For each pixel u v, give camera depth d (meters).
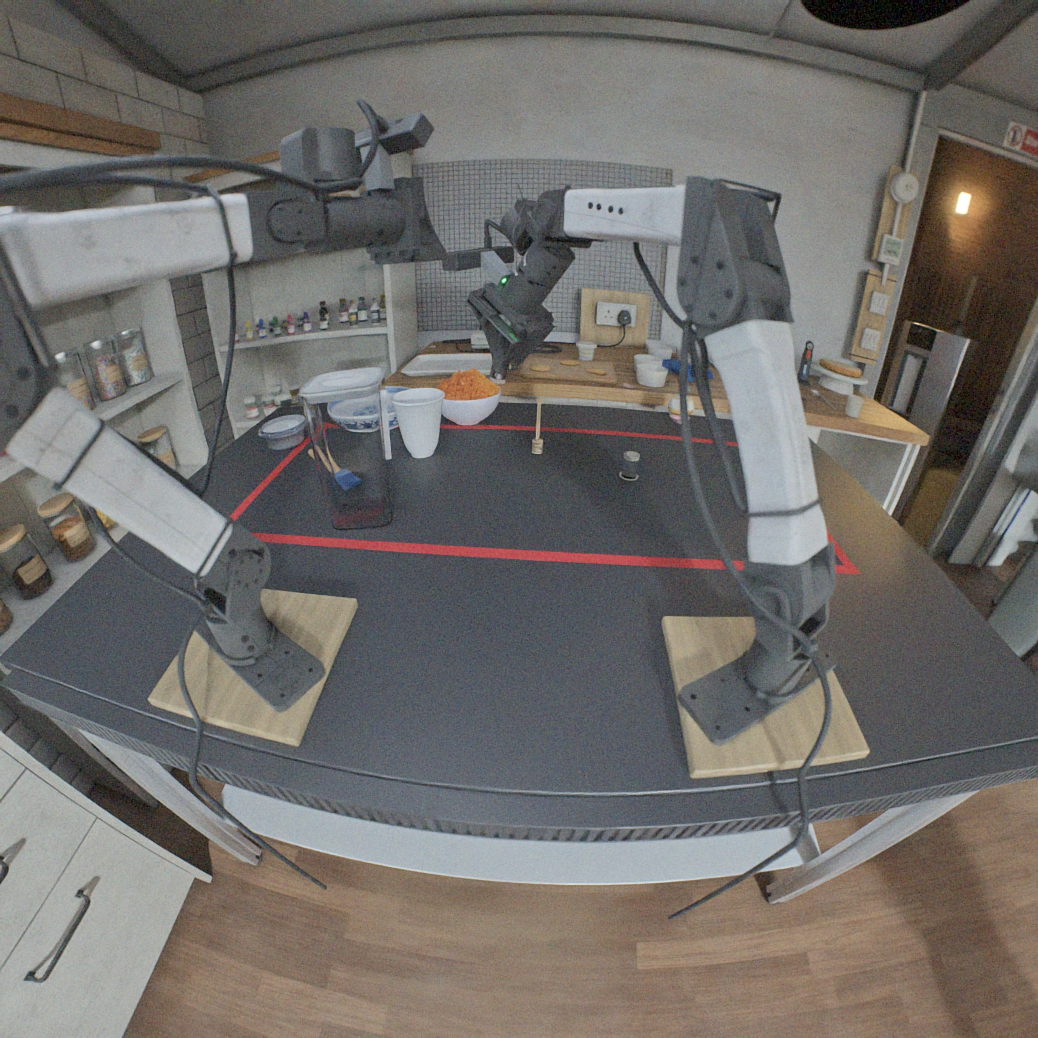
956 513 1.833
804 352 1.347
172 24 0.837
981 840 0.803
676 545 0.625
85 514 1.021
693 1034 0.597
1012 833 0.792
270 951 0.726
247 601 0.380
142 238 0.211
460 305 1.677
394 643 0.477
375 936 0.794
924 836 0.859
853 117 1.017
